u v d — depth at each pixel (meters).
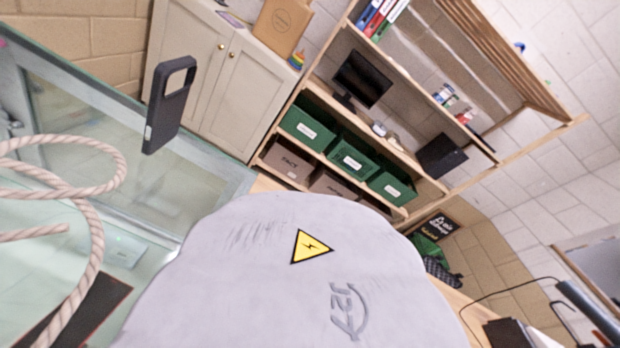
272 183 0.545
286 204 0.098
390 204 1.834
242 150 1.684
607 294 3.138
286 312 0.054
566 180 1.858
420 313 0.058
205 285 0.058
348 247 0.078
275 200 0.100
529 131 1.654
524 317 1.653
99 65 1.119
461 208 2.216
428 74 1.517
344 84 1.452
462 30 1.333
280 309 0.055
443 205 2.228
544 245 1.777
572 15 1.232
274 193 0.106
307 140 1.591
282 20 1.225
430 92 1.587
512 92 1.511
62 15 0.851
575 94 1.463
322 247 0.076
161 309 0.052
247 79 1.338
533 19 1.266
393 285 0.066
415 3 1.297
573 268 1.567
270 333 0.050
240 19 1.356
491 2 1.247
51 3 0.797
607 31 1.251
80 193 0.242
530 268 1.773
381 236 0.085
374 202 2.225
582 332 1.398
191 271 0.062
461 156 1.490
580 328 1.413
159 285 0.057
